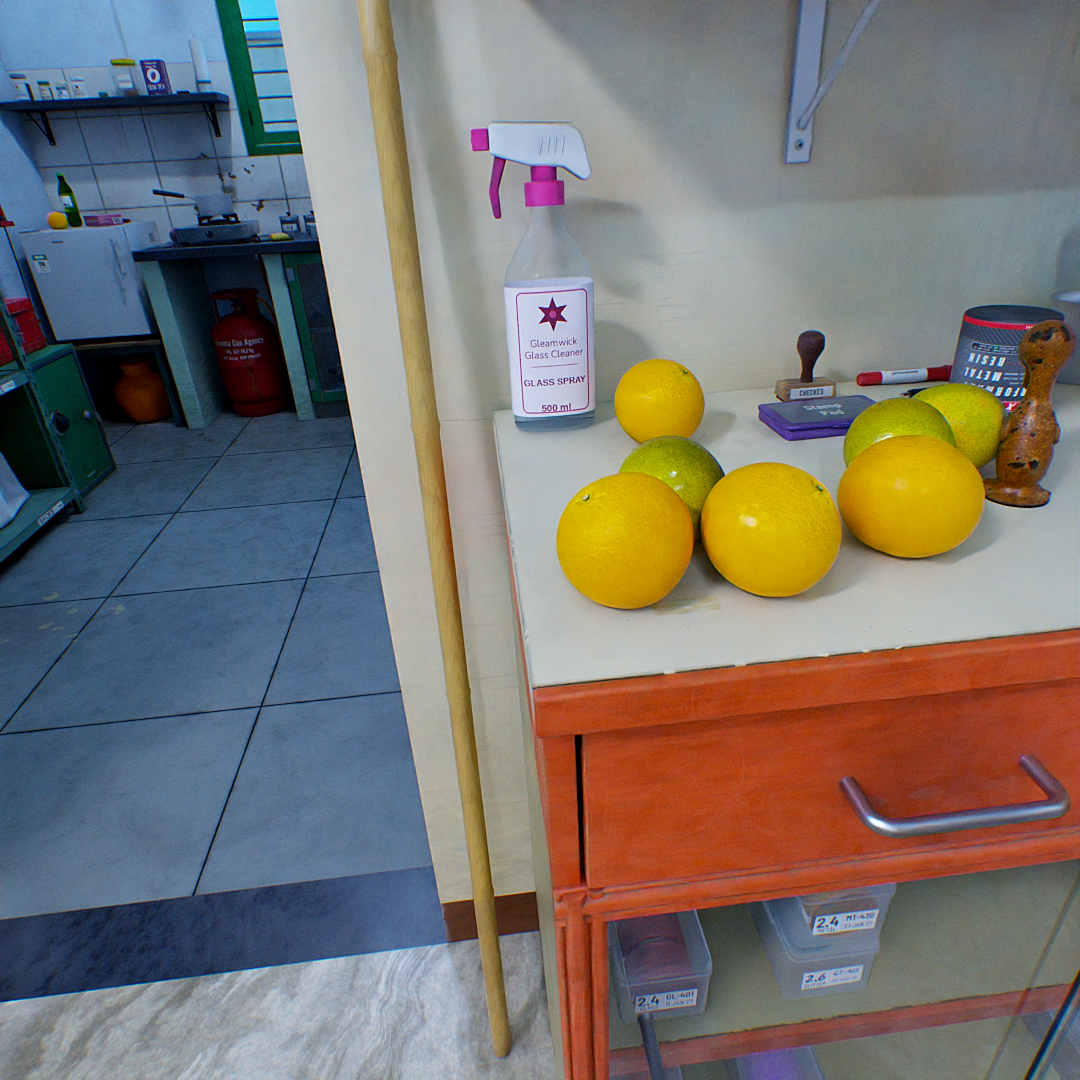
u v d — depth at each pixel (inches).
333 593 84.26
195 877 50.95
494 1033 38.87
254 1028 41.73
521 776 39.64
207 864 51.87
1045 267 29.43
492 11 23.49
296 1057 40.25
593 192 26.32
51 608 84.43
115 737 64.23
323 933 46.72
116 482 118.94
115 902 49.50
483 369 28.92
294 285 130.92
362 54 22.23
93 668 73.55
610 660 14.55
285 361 148.69
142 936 47.17
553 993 25.30
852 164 26.82
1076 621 14.93
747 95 25.40
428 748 37.97
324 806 56.06
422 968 44.36
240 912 48.35
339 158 24.96
